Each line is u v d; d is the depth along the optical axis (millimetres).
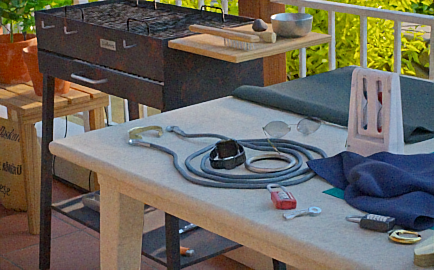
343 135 1830
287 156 1693
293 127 1892
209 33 2311
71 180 3772
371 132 1690
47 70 2821
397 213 1409
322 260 1337
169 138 1856
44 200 2971
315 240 1368
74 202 3000
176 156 1726
